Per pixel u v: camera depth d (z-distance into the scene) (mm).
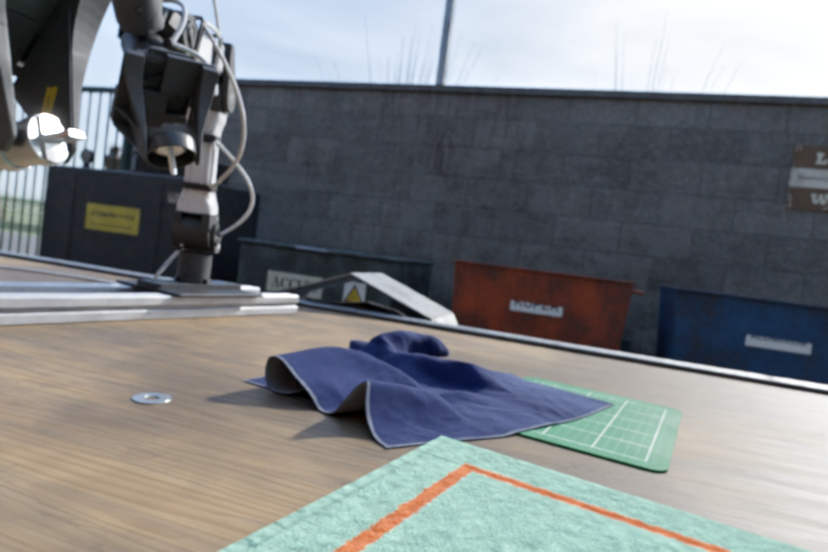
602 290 2766
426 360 736
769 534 408
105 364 639
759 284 3531
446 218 4149
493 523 361
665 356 2838
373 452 471
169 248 3513
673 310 2684
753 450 623
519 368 939
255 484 383
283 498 368
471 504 385
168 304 983
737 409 831
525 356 1072
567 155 3888
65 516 313
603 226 3814
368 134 4340
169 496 351
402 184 4254
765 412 835
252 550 296
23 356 629
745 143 3557
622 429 631
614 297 2754
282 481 393
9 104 305
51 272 1405
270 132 4604
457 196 4124
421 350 852
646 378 998
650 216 3725
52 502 327
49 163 324
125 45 743
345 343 967
